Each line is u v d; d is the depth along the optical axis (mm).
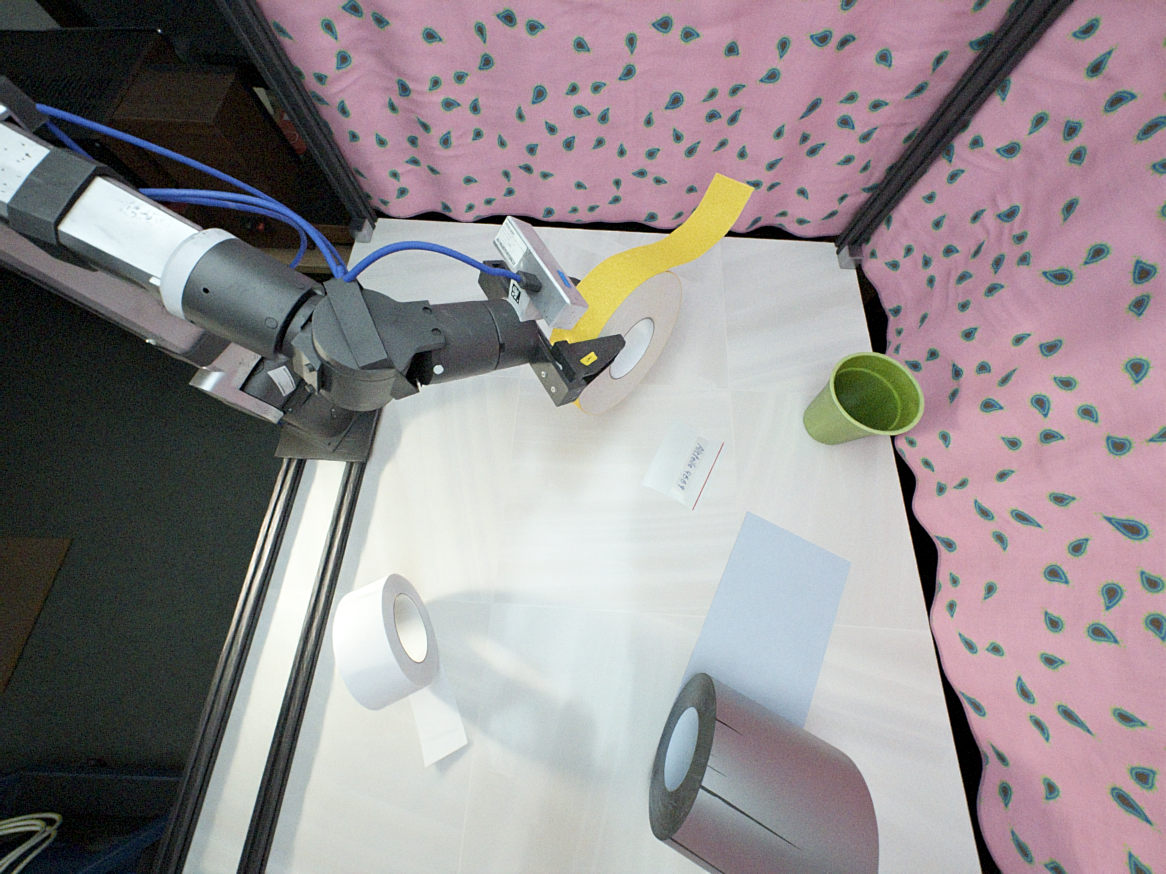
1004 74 462
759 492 579
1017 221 473
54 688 1201
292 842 444
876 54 494
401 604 487
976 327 505
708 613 524
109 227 210
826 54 487
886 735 482
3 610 1261
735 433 609
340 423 557
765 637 515
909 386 523
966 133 522
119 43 833
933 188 573
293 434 574
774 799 341
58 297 1662
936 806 460
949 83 512
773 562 546
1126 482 352
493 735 478
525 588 533
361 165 657
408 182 691
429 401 621
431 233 732
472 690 493
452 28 497
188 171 814
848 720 487
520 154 639
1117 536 371
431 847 443
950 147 543
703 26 473
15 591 1280
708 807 338
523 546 551
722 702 389
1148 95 367
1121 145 378
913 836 451
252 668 499
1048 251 424
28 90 782
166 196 246
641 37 490
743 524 562
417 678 422
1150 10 364
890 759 474
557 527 560
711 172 654
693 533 559
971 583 491
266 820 434
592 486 579
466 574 538
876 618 525
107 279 315
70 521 1363
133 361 1567
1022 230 461
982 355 506
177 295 217
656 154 622
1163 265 350
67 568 1313
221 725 472
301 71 542
